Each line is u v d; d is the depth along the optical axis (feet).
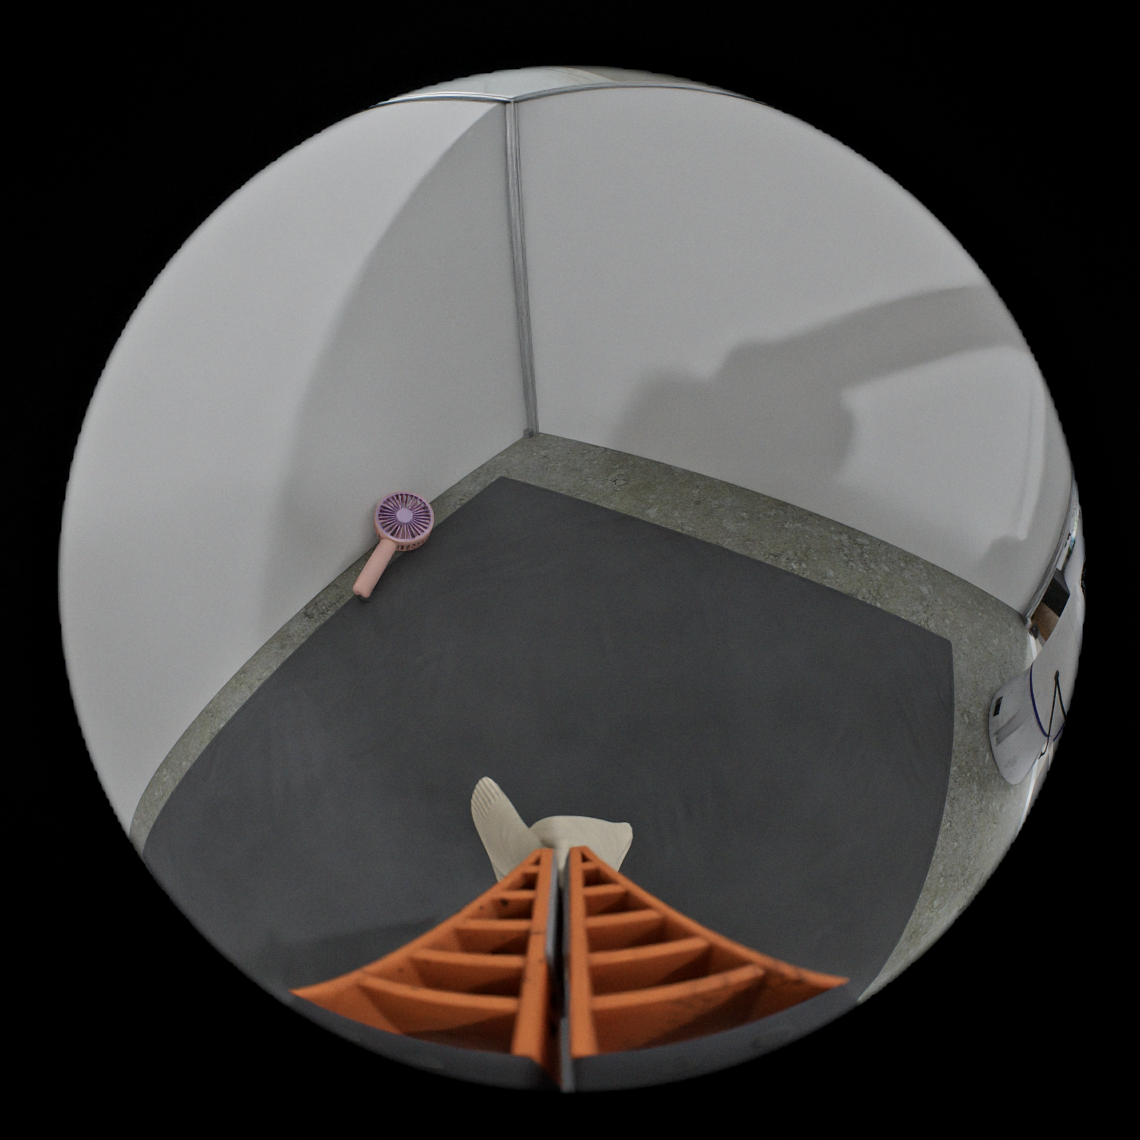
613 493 2.643
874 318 1.502
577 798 1.351
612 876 0.231
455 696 1.660
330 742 1.487
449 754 1.477
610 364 2.613
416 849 1.203
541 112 1.364
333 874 1.088
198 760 1.321
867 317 1.525
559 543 2.312
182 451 1.147
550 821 0.367
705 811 1.283
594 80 2.658
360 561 2.287
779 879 1.058
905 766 1.254
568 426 3.137
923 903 0.762
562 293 2.411
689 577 2.093
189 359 0.986
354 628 1.927
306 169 0.811
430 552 2.306
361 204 1.258
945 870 0.829
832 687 1.582
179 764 1.277
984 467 1.515
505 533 2.393
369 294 1.636
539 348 2.798
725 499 2.577
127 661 1.054
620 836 0.482
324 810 1.272
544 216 2.043
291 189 0.855
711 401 2.415
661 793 1.348
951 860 0.850
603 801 1.340
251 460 1.494
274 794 1.285
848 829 1.133
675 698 1.621
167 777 1.199
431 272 1.874
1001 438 1.321
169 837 0.947
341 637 1.887
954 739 1.270
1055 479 1.028
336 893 1.035
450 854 1.199
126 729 1.017
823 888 0.991
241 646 1.718
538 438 3.240
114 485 0.841
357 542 2.254
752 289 1.808
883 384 1.709
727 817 1.257
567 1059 0.598
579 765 1.443
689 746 1.470
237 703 1.585
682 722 1.544
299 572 1.954
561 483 2.746
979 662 1.526
